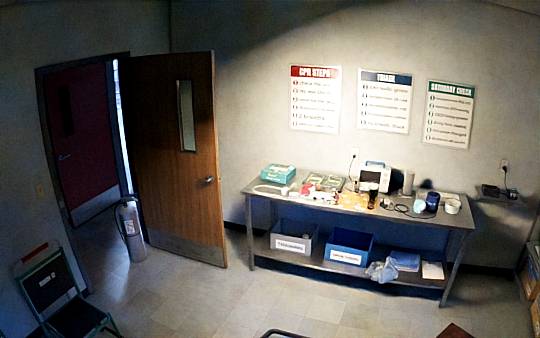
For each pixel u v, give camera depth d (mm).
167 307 2695
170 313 2628
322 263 3013
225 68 3275
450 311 2537
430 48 2491
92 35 2383
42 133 2094
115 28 2615
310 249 3081
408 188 2760
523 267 2579
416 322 2479
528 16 1989
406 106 2748
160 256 3411
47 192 2214
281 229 3472
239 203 3799
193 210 3115
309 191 2803
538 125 2284
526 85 2225
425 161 2854
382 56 2681
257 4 2911
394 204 2654
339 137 3095
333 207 2629
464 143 2644
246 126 3419
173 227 3302
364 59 2751
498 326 2227
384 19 2553
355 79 2847
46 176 2192
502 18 2114
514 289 2628
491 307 2473
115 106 4293
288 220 3402
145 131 2987
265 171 3092
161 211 3282
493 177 2630
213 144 2773
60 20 2013
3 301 1727
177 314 2625
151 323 2486
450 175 2800
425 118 2712
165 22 3249
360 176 2857
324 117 3073
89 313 1904
